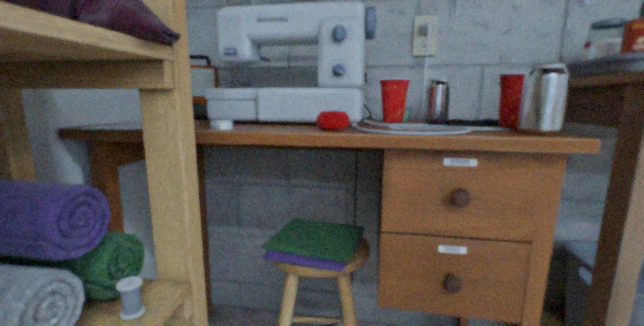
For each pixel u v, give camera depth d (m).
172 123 0.477
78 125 0.737
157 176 0.498
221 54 0.784
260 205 1.190
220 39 0.777
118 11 0.363
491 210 0.588
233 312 1.260
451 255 0.617
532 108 0.547
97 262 0.441
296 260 0.717
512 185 0.574
